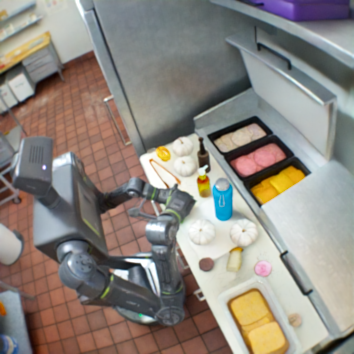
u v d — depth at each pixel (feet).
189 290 5.785
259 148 4.158
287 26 1.825
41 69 12.247
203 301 5.564
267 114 4.436
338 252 2.485
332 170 3.017
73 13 12.434
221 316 2.683
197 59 3.709
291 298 2.634
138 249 6.654
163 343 5.075
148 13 2.865
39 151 1.988
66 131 10.437
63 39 13.473
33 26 11.814
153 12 2.878
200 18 3.175
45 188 1.894
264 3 1.932
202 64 3.812
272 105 3.884
